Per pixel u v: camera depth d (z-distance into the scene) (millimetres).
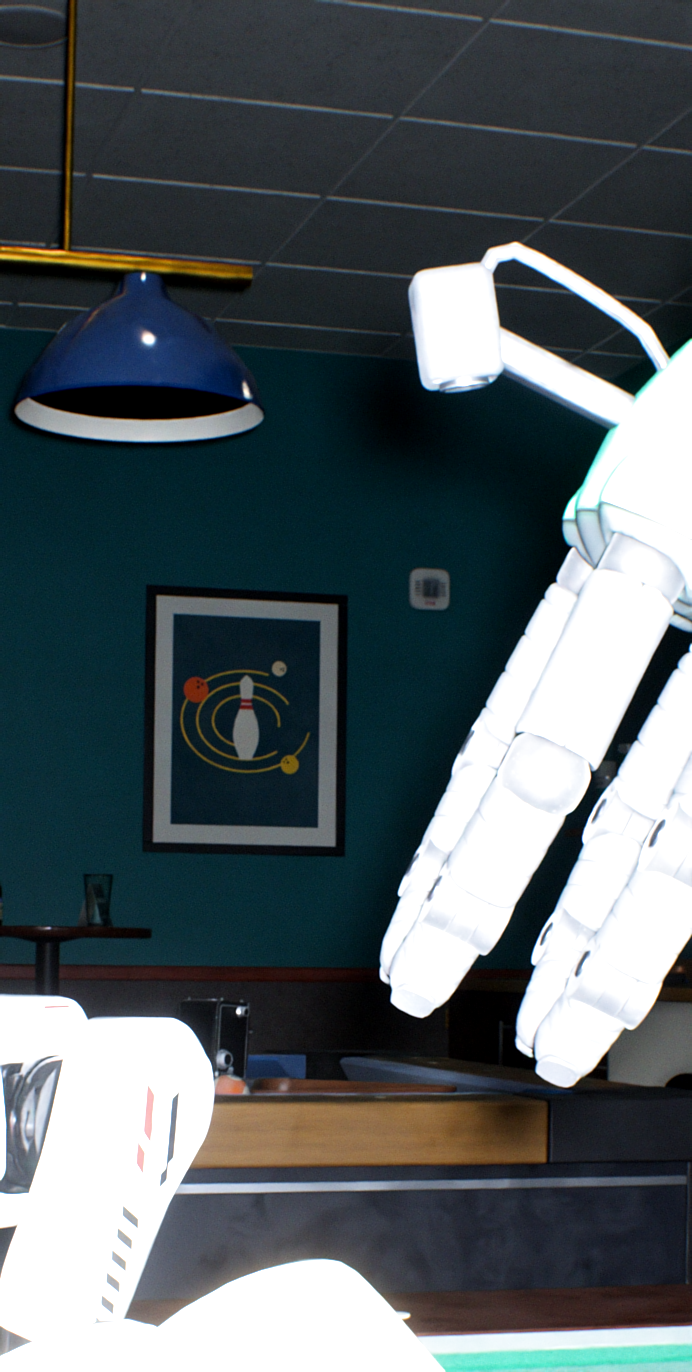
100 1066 668
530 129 5361
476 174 5692
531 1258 2762
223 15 4711
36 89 5140
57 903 7220
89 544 7257
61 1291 638
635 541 495
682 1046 6316
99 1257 642
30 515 7210
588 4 4620
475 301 518
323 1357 337
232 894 7364
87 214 6048
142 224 6132
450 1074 3339
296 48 4888
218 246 6324
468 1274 2742
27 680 7203
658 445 497
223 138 5459
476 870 499
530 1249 2762
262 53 4919
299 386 7439
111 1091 662
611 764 7430
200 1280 2658
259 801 7382
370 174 5708
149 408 3398
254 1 4636
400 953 519
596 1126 2764
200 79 5075
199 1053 686
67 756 7233
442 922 505
